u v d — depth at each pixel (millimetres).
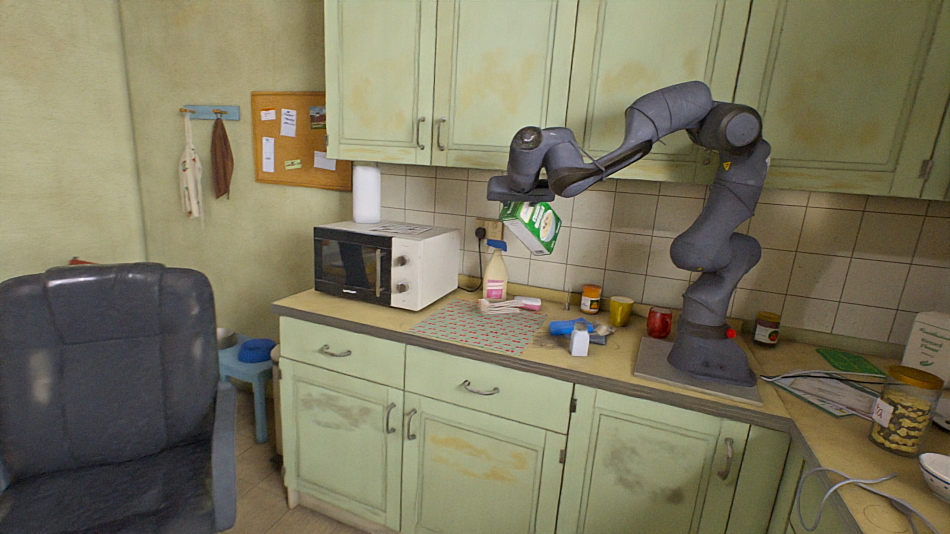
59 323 1156
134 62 2424
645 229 1600
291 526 1677
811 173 1130
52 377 1157
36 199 2179
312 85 2021
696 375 1142
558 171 1021
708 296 1133
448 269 1715
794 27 1088
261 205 2279
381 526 1638
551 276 1766
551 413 1229
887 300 1376
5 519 1018
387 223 1797
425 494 1460
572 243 1709
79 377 1195
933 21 997
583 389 1180
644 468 1161
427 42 1444
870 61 1047
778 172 1156
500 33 1354
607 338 1413
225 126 2267
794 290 1464
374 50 1523
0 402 1097
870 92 1058
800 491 860
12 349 1114
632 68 1238
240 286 2453
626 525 1212
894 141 1062
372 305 1585
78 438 1192
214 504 1083
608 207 1634
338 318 1440
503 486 1338
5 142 2045
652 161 1263
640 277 1639
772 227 1453
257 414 2109
